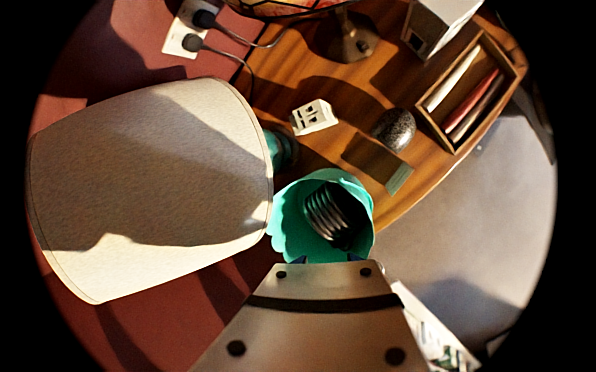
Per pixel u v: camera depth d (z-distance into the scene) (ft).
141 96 0.260
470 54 0.411
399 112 0.657
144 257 0.230
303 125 0.816
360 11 0.656
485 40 0.309
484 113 0.497
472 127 0.565
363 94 0.857
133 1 0.256
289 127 1.139
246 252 2.265
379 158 0.931
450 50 0.501
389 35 0.650
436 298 3.078
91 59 0.295
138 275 0.226
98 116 0.178
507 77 0.325
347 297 0.182
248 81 1.167
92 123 0.165
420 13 0.346
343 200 1.072
